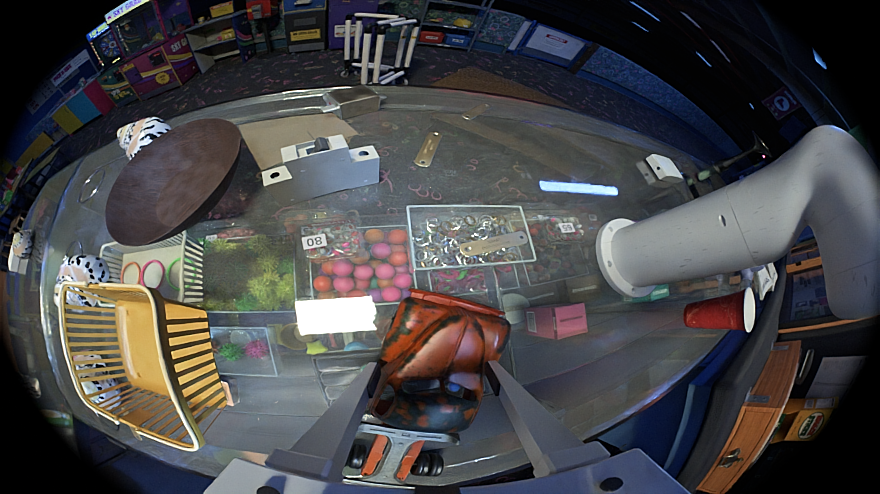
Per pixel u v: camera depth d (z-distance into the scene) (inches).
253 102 9.28
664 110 137.46
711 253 5.01
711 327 7.88
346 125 54.92
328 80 61.88
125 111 39.14
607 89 118.62
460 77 46.78
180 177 6.84
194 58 42.06
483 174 57.59
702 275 5.86
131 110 40.35
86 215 26.82
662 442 11.48
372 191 49.98
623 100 117.55
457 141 60.12
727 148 179.41
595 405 8.31
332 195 47.85
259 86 56.10
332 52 71.20
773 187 2.53
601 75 109.39
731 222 4.13
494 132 55.73
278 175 6.51
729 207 4.19
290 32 52.38
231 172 5.83
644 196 72.59
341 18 51.21
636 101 129.77
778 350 7.45
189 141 6.45
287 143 49.74
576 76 112.38
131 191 5.10
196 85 51.82
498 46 92.72
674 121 149.55
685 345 11.29
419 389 10.38
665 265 6.87
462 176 56.02
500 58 95.43
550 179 62.30
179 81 45.84
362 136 54.80
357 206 48.15
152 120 5.34
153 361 4.22
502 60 94.37
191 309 5.45
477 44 91.35
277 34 58.91
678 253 6.22
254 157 46.70
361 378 4.56
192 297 9.02
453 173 55.81
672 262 6.55
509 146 54.79
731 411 4.90
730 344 12.17
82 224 25.56
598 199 64.41
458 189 54.43
